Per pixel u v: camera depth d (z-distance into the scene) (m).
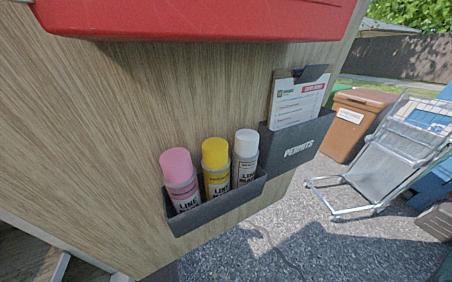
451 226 0.995
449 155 0.838
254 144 0.284
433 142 0.859
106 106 0.195
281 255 1.004
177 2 0.104
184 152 0.246
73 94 0.174
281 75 0.306
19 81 0.149
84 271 0.541
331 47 0.339
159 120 0.240
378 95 1.362
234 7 0.122
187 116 0.260
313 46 0.311
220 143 0.269
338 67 0.393
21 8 0.128
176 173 0.228
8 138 0.168
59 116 0.178
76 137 0.198
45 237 0.332
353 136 1.536
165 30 0.109
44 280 0.324
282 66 0.300
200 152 0.322
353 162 1.349
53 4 0.081
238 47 0.236
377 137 1.140
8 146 0.171
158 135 0.253
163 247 0.469
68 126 0.188
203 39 0.141
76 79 0.168
